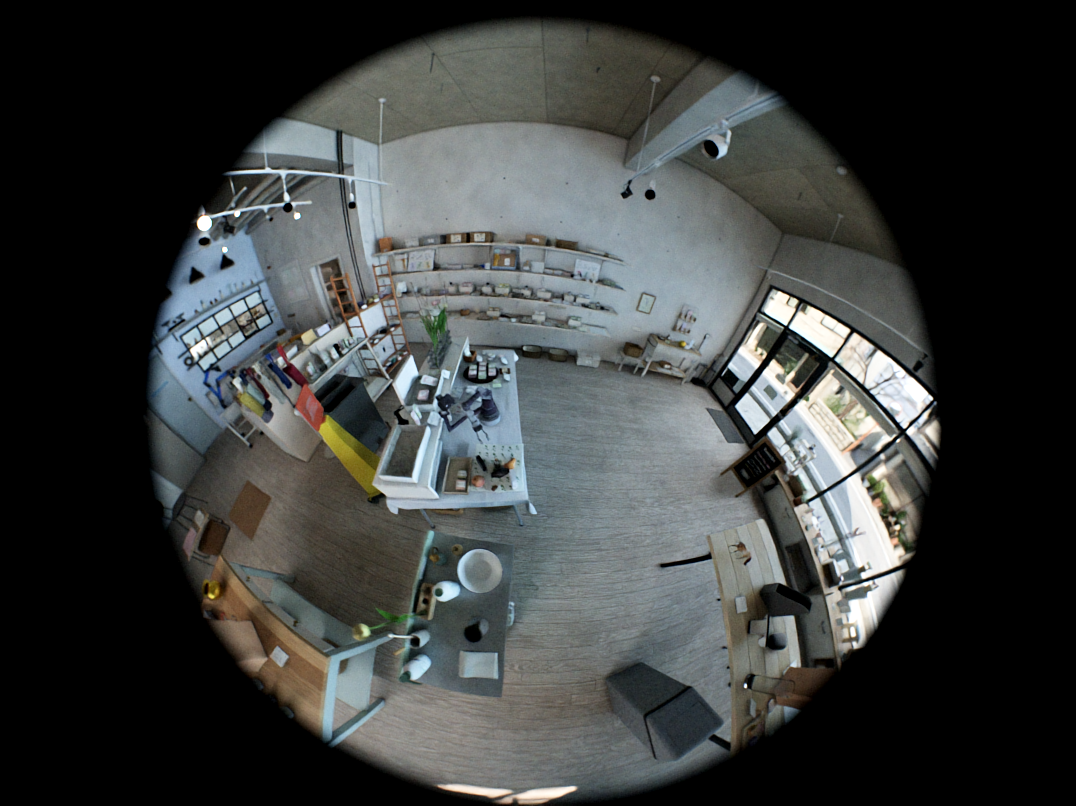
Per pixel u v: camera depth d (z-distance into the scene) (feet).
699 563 4.502
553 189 5.927
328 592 2.525
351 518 4.266
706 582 4.003
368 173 3.701
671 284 8.658
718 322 9.673
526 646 2.961
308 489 4.305
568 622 3.480
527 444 7.423
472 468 3.987
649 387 11.351
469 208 6.491
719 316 9.372
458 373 6.228
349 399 4.338
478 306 10.186
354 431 4.695
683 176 4.422
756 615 1.657
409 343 11.943
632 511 5.899
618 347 12.005
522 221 7.105
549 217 6.940
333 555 3.302
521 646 2.949
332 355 5.326
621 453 7.603
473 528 5.038
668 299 9.317
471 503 3.528
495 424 4.925
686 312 9.634
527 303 10.300
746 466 6.100
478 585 2.295
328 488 4.626
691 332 10.554
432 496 3.273
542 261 8.579
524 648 2.918
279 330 7.196
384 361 9.612
